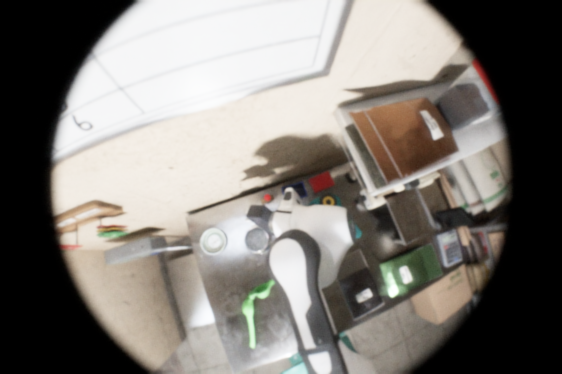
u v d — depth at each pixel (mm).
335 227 396
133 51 161
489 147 1353
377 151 324
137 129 254
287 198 504
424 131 344
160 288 1310
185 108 255
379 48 288
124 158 325
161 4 133
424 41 297
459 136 425
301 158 674
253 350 669
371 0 202
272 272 336
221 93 259
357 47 274
